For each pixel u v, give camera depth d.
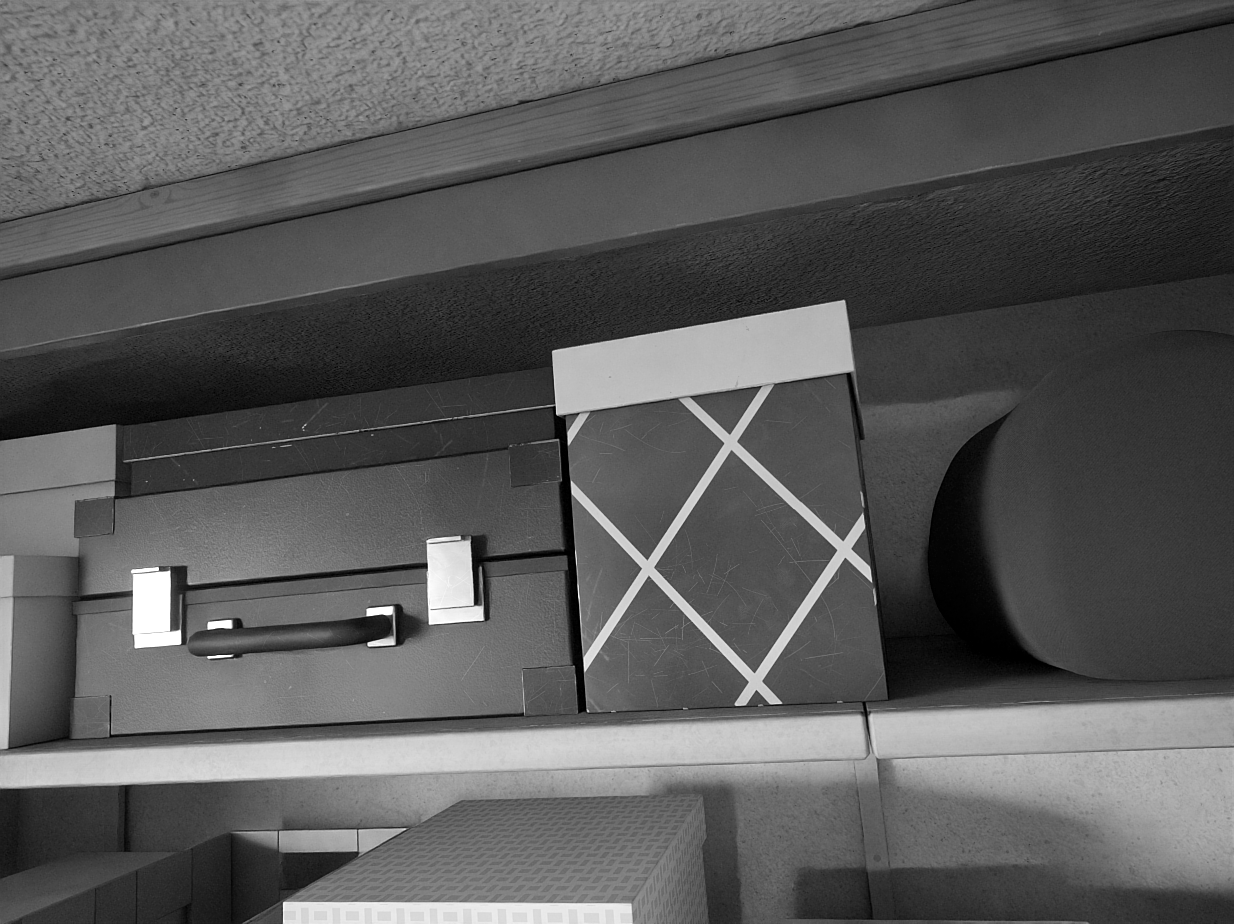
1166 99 0.446
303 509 0.598
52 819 1.259
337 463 0.636
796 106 0.494
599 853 0.640
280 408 0.648
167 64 0.471
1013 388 1.010
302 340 0.941
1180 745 0.405
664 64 0.506
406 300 0.848
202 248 0.589
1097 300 1.000
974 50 0.463
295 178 0.563
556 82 0.515
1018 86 0.466
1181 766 0.914
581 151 0.524
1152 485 0.476
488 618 0.554
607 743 0.472
